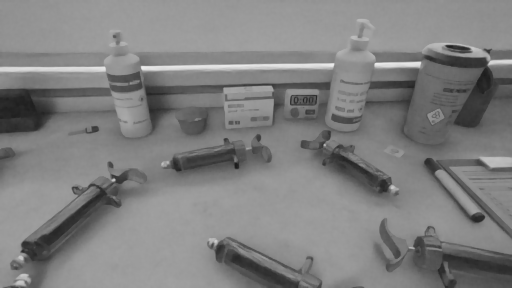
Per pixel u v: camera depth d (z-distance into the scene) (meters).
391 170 0.492
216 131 0.579
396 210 0.415
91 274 0.319
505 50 0.679
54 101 0.605
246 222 0.388
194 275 0.322
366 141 0.566
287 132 0.584
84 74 0.561
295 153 0.525
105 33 0.546
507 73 0.698
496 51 0.677
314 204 0.420
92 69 0.582
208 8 0.548
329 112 0.591
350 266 0.338
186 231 0.372
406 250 0.325
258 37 0.590
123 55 0.480
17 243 0.350
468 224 0.398
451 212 0.415
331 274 0.329
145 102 0.530
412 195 0.442
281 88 0.678
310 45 0.614
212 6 0.547
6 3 0.501
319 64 0.655
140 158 0.497
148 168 0.475
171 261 0.336
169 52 0.578
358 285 0.319
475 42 0.666
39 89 0.601
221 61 0.597
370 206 0.420
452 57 0.471
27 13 0.512
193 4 0.540
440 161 0.513
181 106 0.651
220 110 0.654
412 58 0.655
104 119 0.604
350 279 0.324
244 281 0.318
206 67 0.614
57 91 0.608
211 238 0.339
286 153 0.524
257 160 0.503
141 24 0.546
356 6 0.584
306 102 0.609
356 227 0.387
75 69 0.579
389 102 0.721
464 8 0.619
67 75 0.557
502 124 0.643
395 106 0.703
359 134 0.587
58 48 0.548
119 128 0.576
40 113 0.615
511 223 0.397
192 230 0.374
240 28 0.575
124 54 0.482
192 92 0.645
